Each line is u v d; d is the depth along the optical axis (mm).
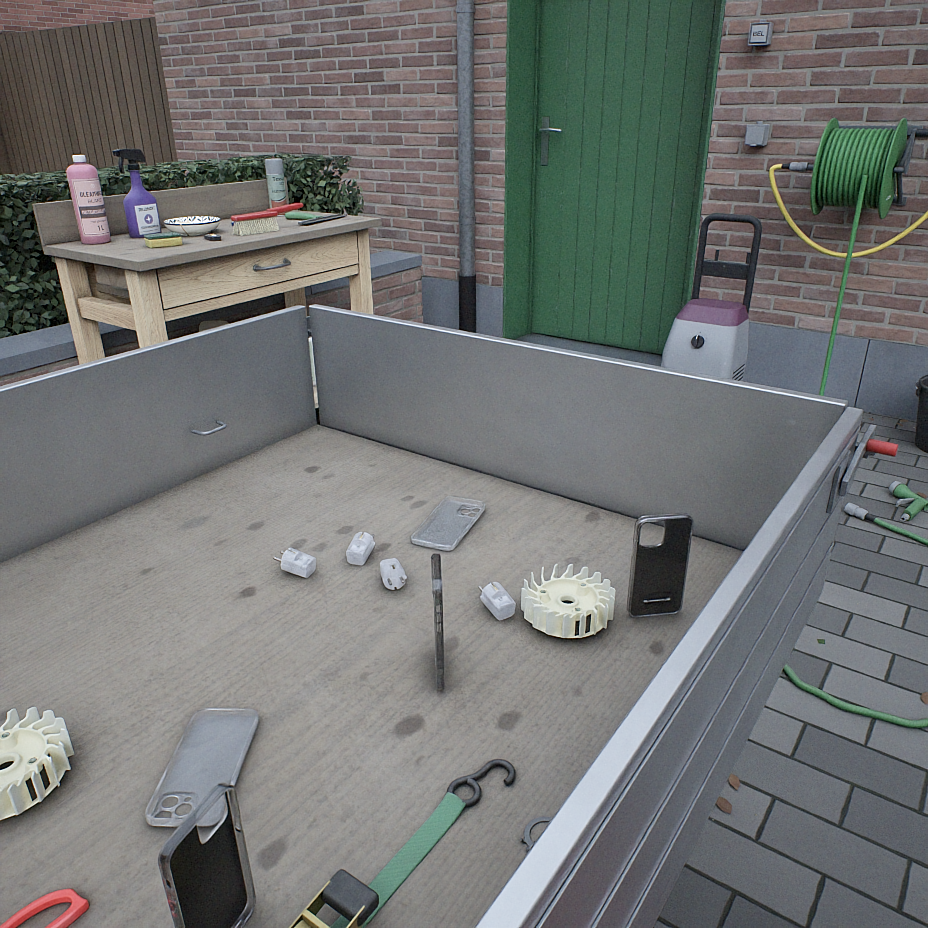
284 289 2591
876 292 3022
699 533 1320
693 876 1291
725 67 3050
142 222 2432
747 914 1230
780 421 1170
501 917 417
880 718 1603
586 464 1406
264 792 841
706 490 1284
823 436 1141
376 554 1281
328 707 958
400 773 863
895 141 2554
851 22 2763
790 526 815
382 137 4129
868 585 2055
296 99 4386
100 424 1357
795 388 3326
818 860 1316
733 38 2997
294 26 4210
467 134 3711
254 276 2469
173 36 4778
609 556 1268
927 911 1231
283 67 4354
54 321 2817
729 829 1374
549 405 1408
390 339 1580
